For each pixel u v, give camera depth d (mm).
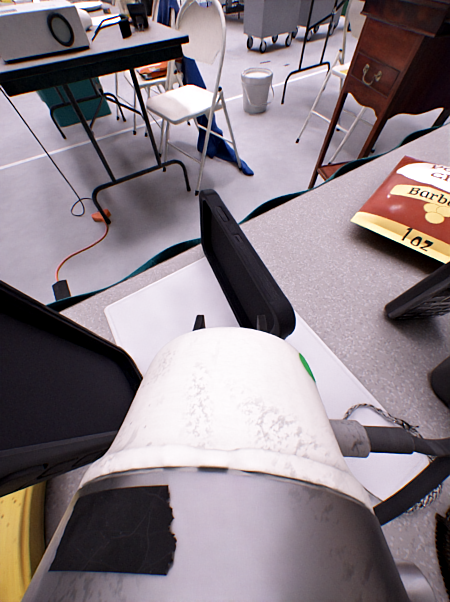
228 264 210
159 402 62
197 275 239
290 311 125
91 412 102
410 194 238
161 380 70
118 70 816
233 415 54
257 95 2020
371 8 812
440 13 623
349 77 971
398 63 760
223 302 220
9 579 111
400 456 152
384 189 256
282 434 52
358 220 248
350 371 184
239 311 208
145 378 79
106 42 813
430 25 651
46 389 85
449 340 195
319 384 178
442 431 160
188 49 1183
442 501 141
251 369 68
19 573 113
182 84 1482
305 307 217
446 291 153
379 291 223
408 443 67
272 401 59
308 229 273
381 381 179
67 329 124
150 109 1249
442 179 239
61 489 151
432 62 736
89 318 219
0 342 80
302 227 275
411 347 193
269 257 252
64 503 147
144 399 67
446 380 159
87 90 2031
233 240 155
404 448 67
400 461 151
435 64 743
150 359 193
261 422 53
